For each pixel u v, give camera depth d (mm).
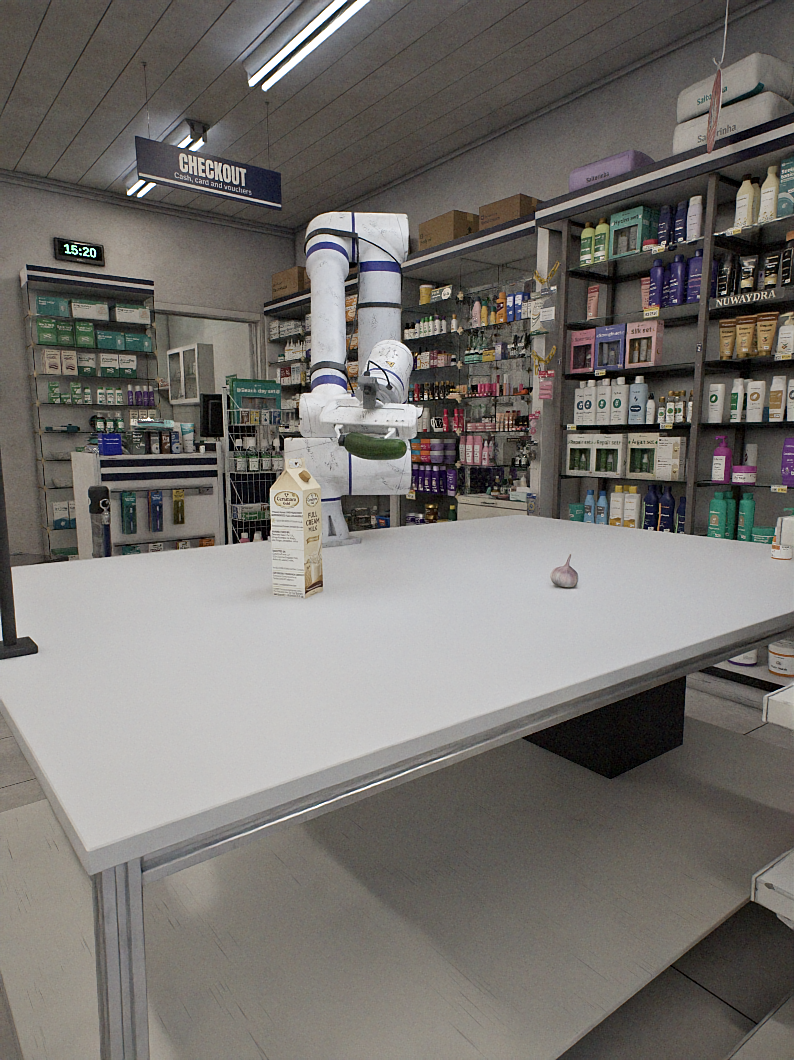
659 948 1219
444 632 1101
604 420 3365
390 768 721
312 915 1297
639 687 987
